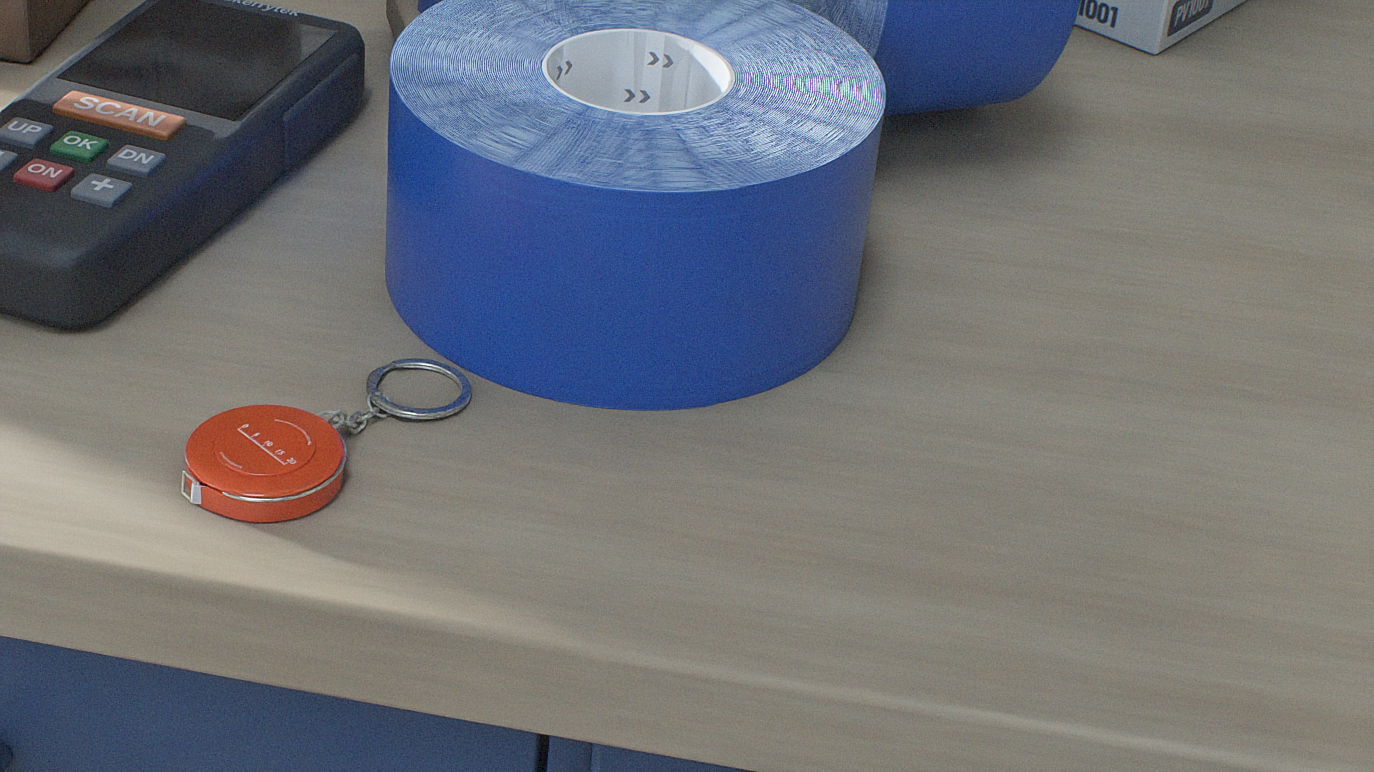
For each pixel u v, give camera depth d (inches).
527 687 21.84
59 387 24.76
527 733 23.75
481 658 21.78
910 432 24.22
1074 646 21.45
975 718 20.73
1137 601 21.98
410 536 22.73
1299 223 27.88
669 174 23.28
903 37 27.07
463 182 23.88
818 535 22.79
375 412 24.18
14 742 25.76
